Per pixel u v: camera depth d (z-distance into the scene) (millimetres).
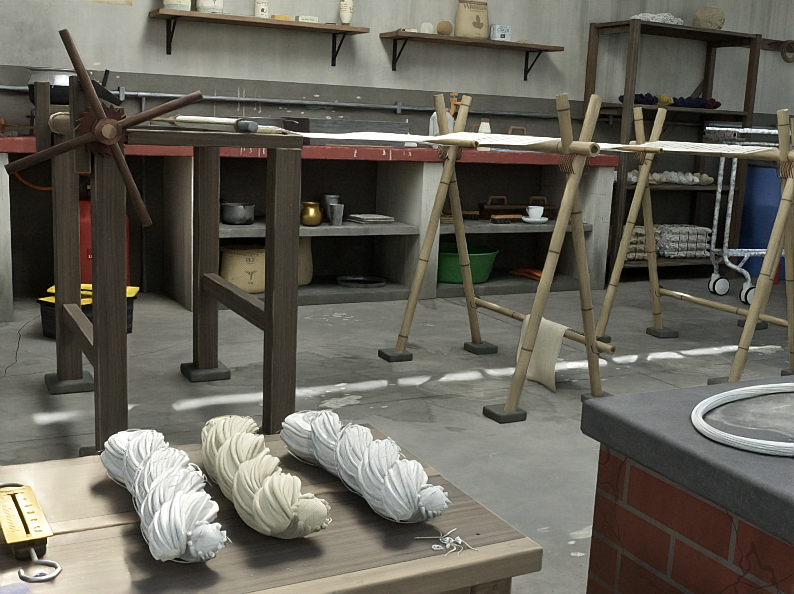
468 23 4888
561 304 4704
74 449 2406
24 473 1167
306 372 3237
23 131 4139
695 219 6050
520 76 5288
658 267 6054
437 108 3376
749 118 5618
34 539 943
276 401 2445
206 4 4251
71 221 2806
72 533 1010
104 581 910
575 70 5455
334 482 1186
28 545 943
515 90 5290
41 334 3598
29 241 4240
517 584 1804
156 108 2077
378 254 5017
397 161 4767
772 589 1314
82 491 1121
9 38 4040
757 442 1394
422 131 5066
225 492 1081
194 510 945
